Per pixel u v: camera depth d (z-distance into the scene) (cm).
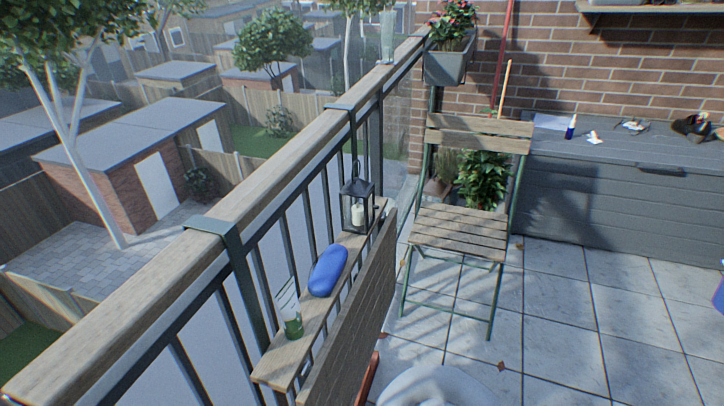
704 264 184.9
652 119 201.8
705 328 160.2
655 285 179.9
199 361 161.4
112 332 42.2
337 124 89.8
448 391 131.1
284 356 72.1
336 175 286.3
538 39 198.9
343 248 91.7
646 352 151.8
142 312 44.6
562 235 202.2
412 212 234.3
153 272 49.7
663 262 192.2
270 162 73.8
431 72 164.2
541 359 150.4
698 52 180.3
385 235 106.7
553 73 205.3
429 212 156.5
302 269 204.6
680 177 166.4
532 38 199.6
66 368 38.8
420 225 149.6
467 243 141.0
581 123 202.2
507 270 190.7
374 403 138.6
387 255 114.1
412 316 169.3
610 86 199.8
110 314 44.3
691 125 179.3
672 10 159.2
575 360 149.7
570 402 136.6
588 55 195.4
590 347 154.1
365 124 118.0
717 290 167.3
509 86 216.6
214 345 167.5
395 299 177.6
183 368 57.0
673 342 155.1
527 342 156.8
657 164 165.8
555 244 205.6
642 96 197.5
